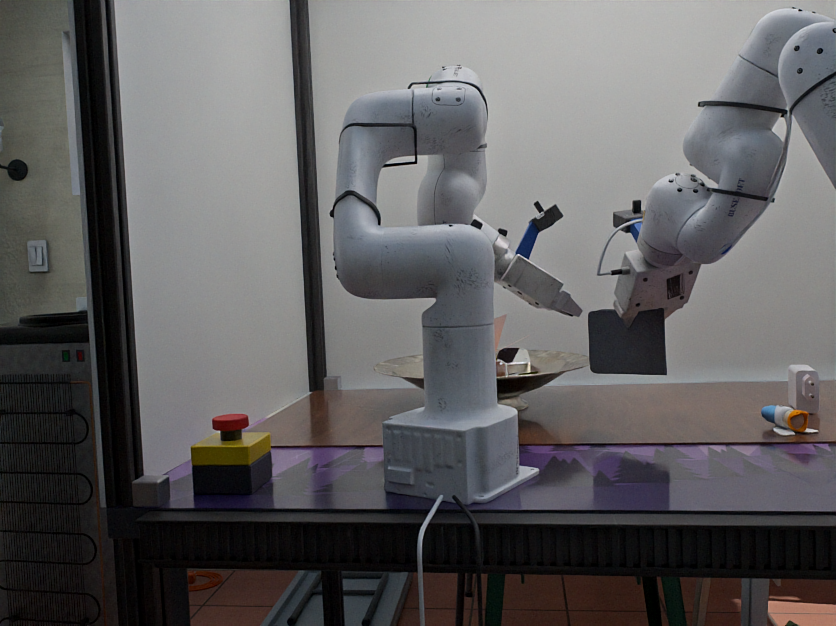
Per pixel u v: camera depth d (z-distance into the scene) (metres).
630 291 1.047
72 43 0.787
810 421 1.062
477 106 0.905
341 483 0.864
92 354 0.803
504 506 0.757
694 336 1.447
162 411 0.940
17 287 2.917
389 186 1.518
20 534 1.664
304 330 1.519
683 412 1.161
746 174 0.877
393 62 1.503
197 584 2.751
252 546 0.757
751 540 0.688
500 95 1.475
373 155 0.900
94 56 0.784
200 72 1.083
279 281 1.383
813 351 1.417
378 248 0.816
